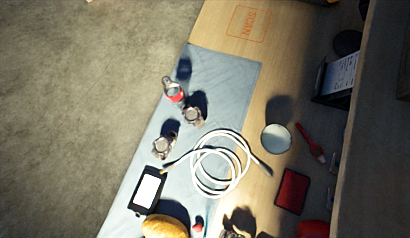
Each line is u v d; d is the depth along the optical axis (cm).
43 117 178.0
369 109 26.2
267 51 79.3
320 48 77.9
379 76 27.4
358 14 81.1
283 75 75.8
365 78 27.5
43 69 193.2
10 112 181.8
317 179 64.3
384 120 25.6
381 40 29.0
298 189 62.6
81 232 148.3
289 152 67.3
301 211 61.9
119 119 172.0
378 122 25.6
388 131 25.2
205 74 78.3
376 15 30.2
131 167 69.7
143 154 70.7
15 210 157.2
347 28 79.6
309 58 77.0
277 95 73.6
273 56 78.5
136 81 181.7
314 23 81.5
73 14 211.0
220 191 64.6
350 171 24.2
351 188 23.6
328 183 63.7
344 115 69.6
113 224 64.8
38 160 166.8
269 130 63.7
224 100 74.4
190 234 62.3
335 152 64.7
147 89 178.4
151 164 69.5
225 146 69.4
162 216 60.4
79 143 168.3
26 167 165.9
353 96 27.9
